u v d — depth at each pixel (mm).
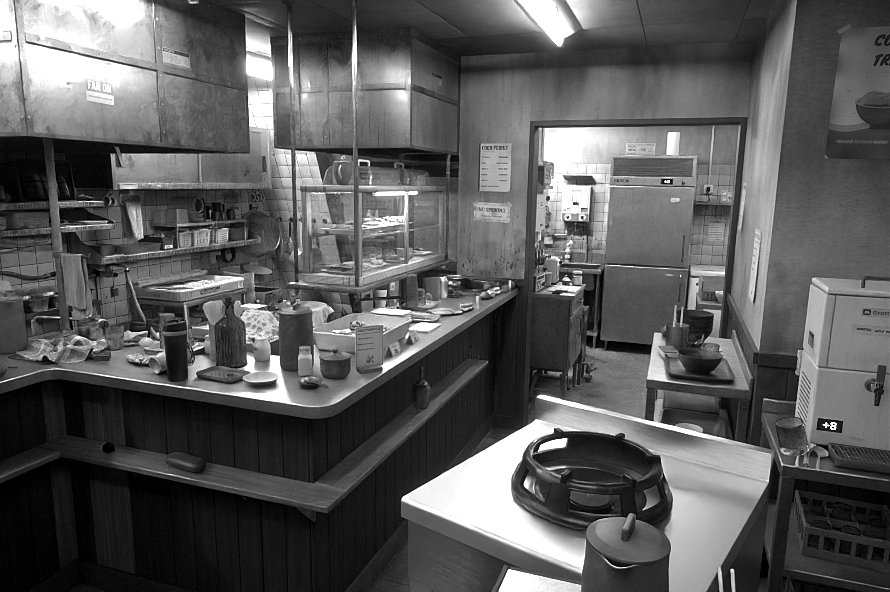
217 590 2321
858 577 1929
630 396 4966
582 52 3723
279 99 3564
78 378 2196
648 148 6004
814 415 2017
